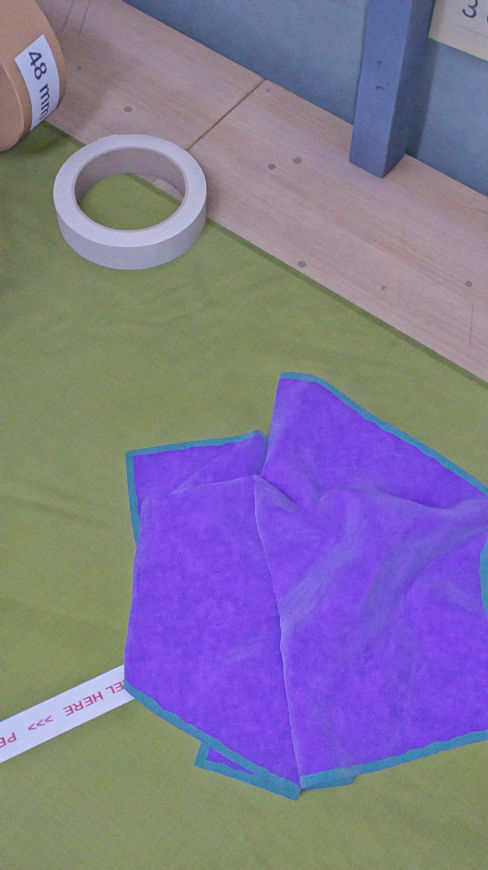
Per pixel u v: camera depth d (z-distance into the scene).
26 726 0.605
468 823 0.585
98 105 0.854
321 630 0.593
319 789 0.592
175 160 0.790
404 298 0.763
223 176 0.819
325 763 0.571
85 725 0.607
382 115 0.773
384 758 0.594
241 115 0.851
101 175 0.808
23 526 0.668
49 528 0.668
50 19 0.903
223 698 0.611
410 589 0.644
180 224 0.760
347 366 0.732
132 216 0.795
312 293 0.763
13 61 0.734
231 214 0.800
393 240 0.790
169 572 0.633
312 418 0.690
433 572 0.652
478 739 0.605
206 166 0.823
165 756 0.599
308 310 0.755
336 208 0.805
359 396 0.720
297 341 0.742
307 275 0.772
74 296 0.758
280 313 0.753
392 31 0.716
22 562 0.656
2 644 0.630
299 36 0.850
